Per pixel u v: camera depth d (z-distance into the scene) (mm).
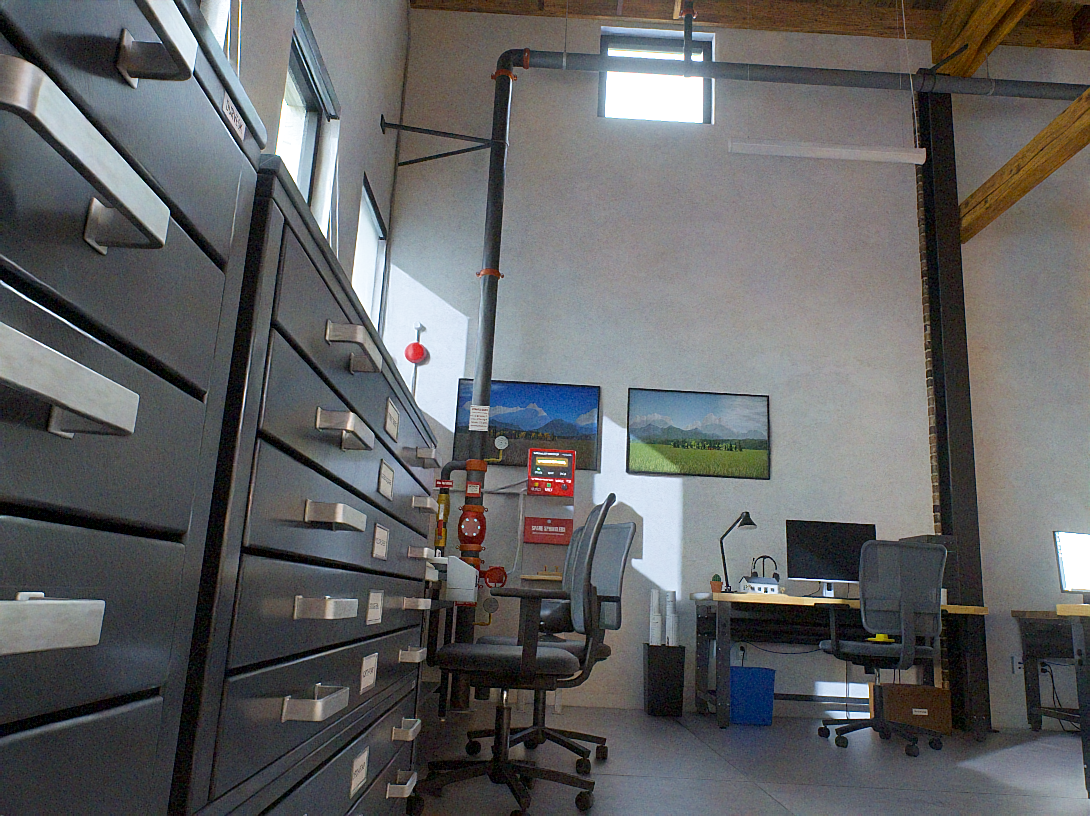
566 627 3682
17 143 281
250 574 544
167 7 319
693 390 6041
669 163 6439
